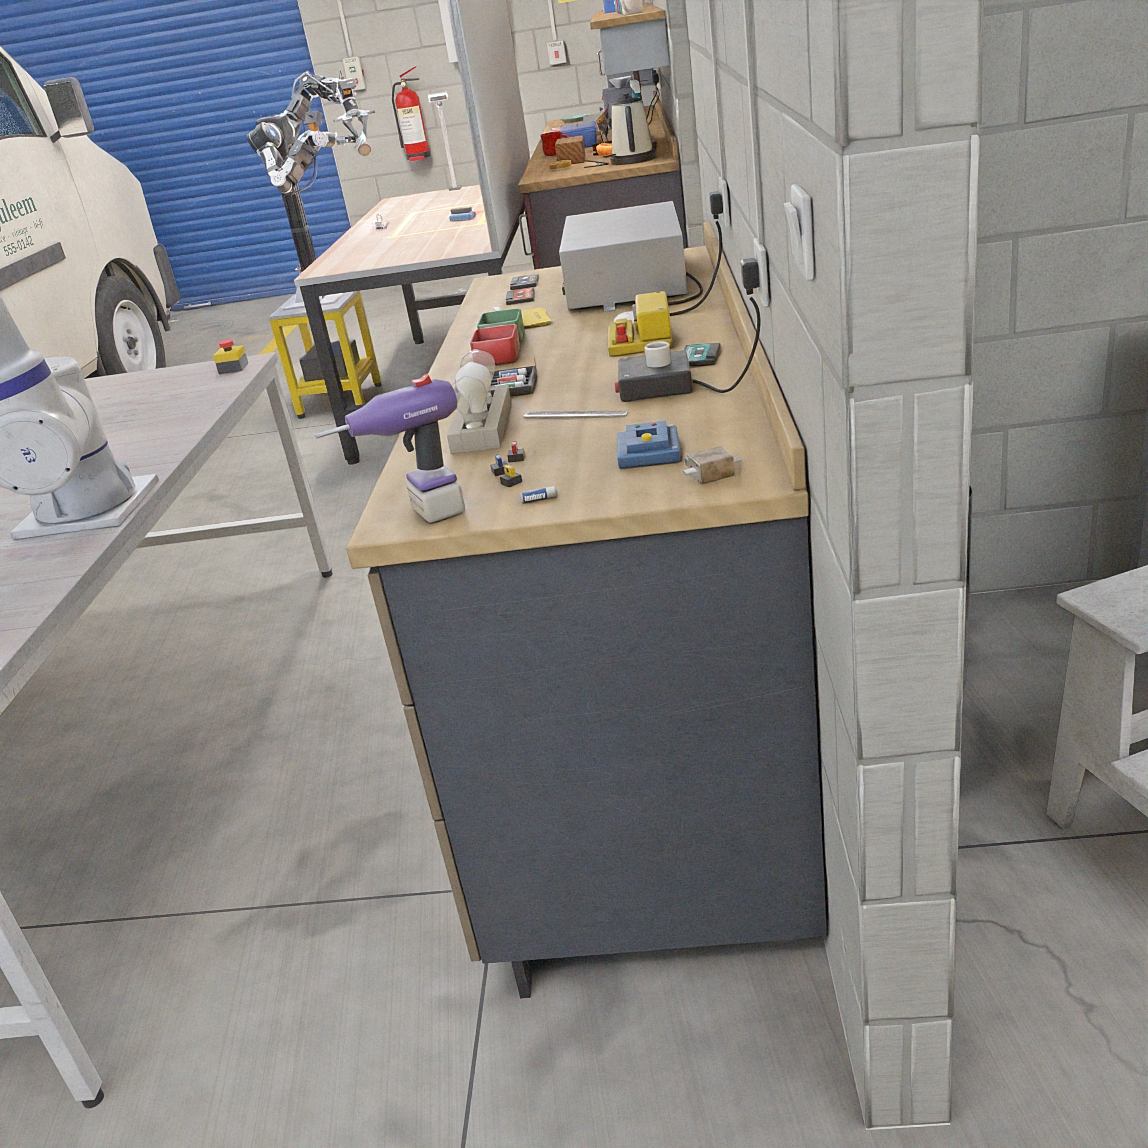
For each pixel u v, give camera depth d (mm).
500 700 1565
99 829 2450
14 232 4307
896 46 896
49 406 1898
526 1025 1813
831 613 1318
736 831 1670
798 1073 1662
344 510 3875
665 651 1516
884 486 1086
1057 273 2396
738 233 2000
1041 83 2215
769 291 1599
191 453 2451
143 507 2187
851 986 1549
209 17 6556
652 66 3987
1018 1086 1592
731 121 1883
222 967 2027
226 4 6528
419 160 6773
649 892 1736
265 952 2044
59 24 6611
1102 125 2250
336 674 2893
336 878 2195
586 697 1558
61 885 2299
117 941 2127
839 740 1386
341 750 2583
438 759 1620
